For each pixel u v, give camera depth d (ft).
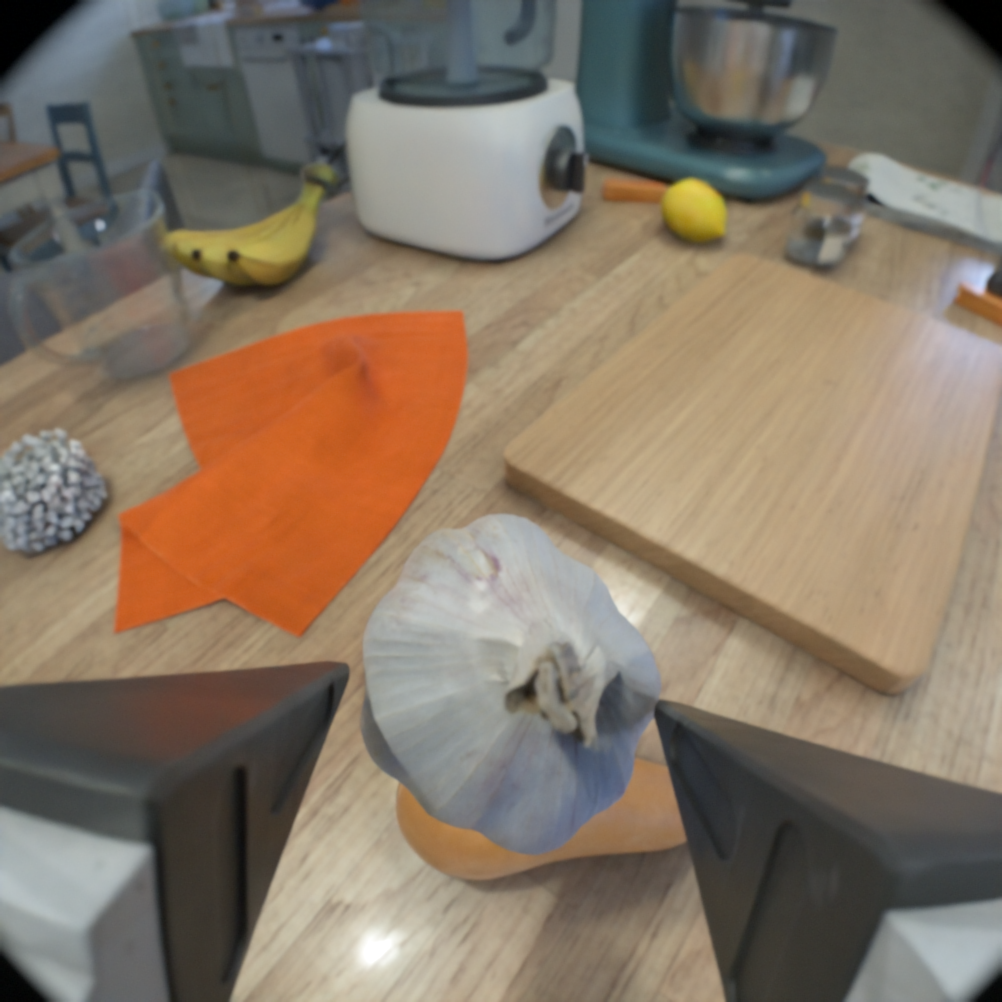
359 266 1.857
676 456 1.132
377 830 0.762
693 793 0.256
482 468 1.222
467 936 0.677
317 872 0.726
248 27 9.253
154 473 1.231
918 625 0.870
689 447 1.148
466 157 1.596
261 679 0.241
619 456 1.134
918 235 2.047
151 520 1.095
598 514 1.050
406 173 1.713
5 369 1.547
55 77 10.158
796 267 1.827
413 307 1.671
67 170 6.926
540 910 0.696
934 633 0.859
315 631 0.968
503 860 0.604
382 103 1.643
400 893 0.710
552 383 1.415
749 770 0.204
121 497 1.185
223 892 0.165
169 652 0.943
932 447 1.142
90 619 0.985
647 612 0.983
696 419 1.205
